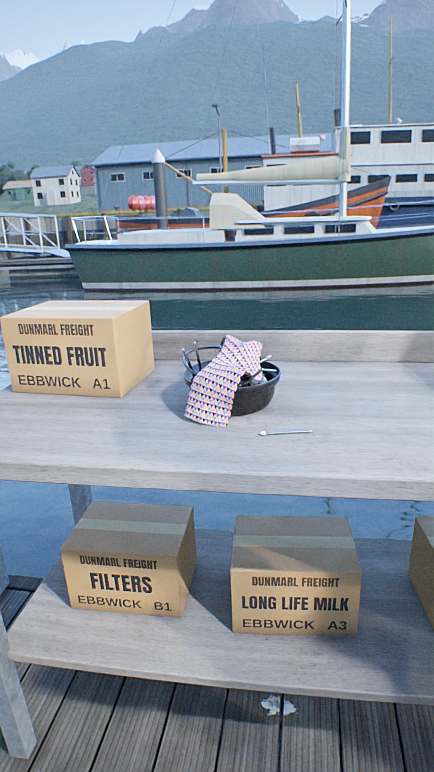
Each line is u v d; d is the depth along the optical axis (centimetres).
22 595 172.2
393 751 116.0
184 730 123.9
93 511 130.8
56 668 142.9
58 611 121.3
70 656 108.2
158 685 136.9
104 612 120.7
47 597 126.0
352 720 124.4
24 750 115.7
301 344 130.8
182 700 132.2
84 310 114.5
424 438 86.4
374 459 80.0
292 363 130.9
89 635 113.9
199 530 151.4
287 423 94.8
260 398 97.8
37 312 114.8
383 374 119.8
